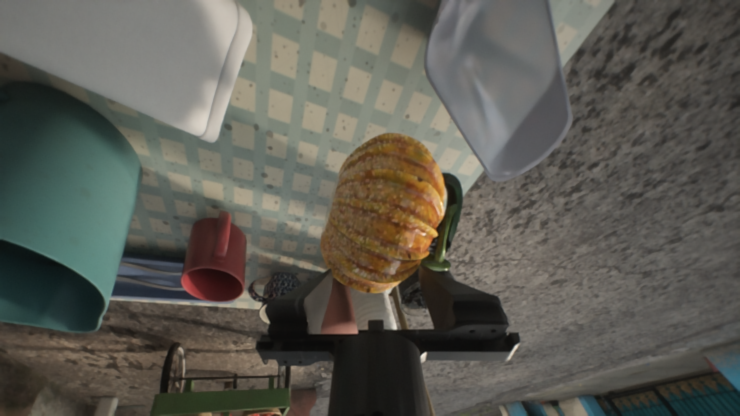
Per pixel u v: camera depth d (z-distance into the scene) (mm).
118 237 264
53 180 221
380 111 310
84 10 171
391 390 132
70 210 221
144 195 360
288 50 260
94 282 225
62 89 269
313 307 201
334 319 498
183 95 223
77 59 178
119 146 290
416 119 322
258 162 340
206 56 217
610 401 6810
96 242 234
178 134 306
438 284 190
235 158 333
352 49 265
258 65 266
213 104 241
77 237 219
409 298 400
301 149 333
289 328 188
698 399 5667
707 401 5574
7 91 250
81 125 262
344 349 160
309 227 434
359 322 450
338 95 293
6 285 263
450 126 334
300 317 187
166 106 221
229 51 222
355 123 317
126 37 187
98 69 186
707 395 5569
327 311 508
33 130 232
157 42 197
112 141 284
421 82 294
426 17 255
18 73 259
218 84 234
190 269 350
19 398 2108
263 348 197
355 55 269
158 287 489
